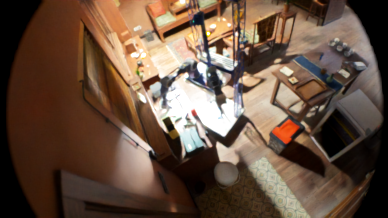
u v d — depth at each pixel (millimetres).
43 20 659
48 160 394
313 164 2152
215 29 3600
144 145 1376
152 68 2764
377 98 2391
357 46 3108
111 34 3211
